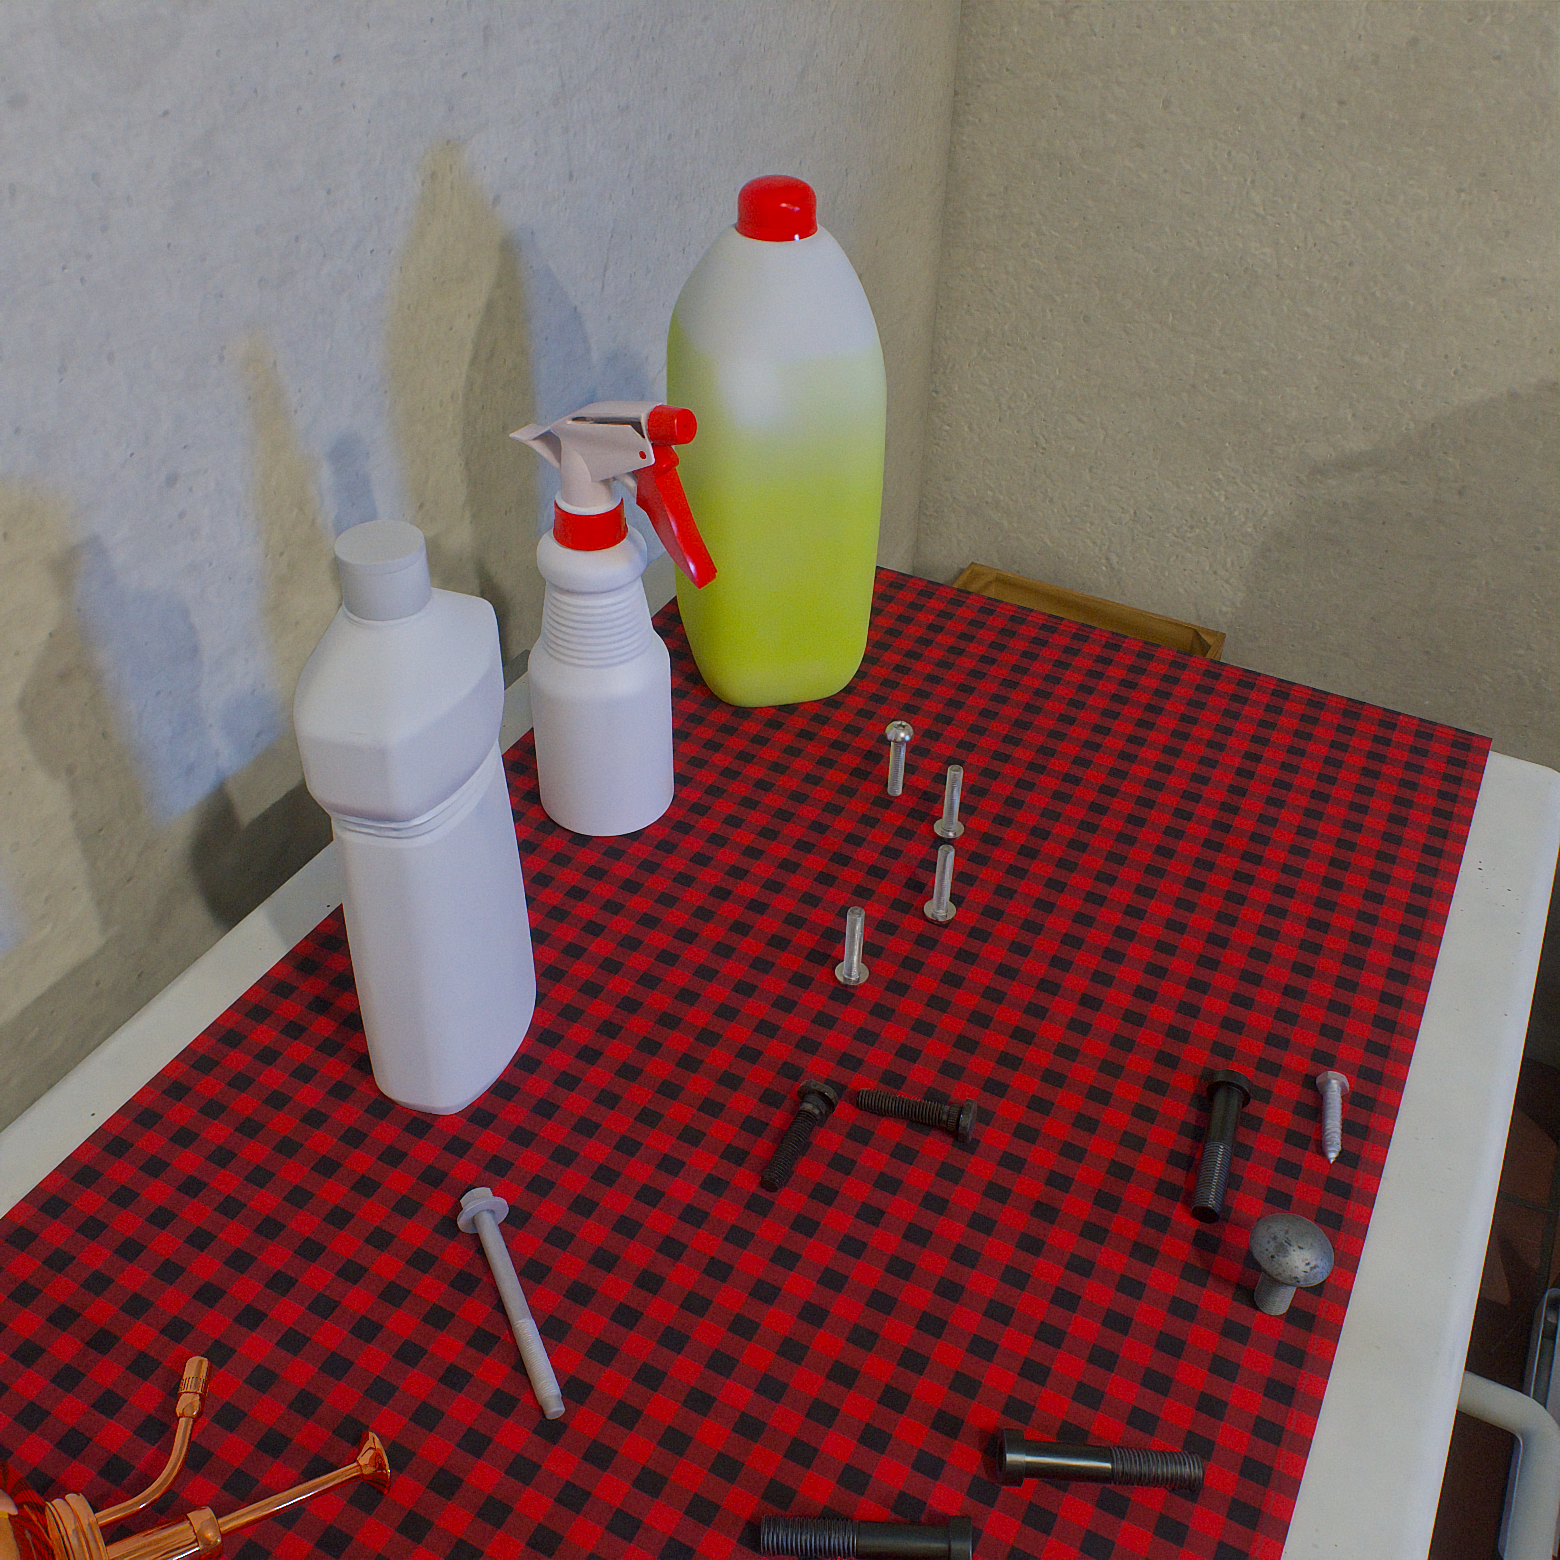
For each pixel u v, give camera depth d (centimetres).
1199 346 154.4
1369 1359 58.5
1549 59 126.6
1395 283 142.3
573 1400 56.5
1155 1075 69.2
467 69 86.6
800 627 85.9
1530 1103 177.5
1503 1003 73.2
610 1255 61.4
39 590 71.1
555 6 91.9
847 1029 71.1
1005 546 178.1
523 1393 56.7
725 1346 58.4
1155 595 172.4
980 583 176.4
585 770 78.1
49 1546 44.3
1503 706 160.2
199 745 84.0
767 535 81.6
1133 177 148.2
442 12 83.4
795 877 79.2
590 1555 52.1
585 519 71.3
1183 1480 53.5
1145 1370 57.8
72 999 81.0
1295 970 74.5
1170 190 147.2
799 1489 54.0
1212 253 148.7
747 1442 55.4
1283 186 142.2
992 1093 68.3
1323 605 163.5
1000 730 89.4
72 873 78.3
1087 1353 58.4
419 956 60.2
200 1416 51.9
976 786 85.3
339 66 77.8
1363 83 134.3
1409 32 130.4
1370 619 161.9
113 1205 62.8
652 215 109.0
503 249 94.8
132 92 67.3
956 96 151.9
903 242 152.0
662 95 105.4
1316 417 152.8
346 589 53.8
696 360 77.8
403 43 81.4
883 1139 66.2
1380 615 161.1
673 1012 71.7
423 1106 65.4
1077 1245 62.2
